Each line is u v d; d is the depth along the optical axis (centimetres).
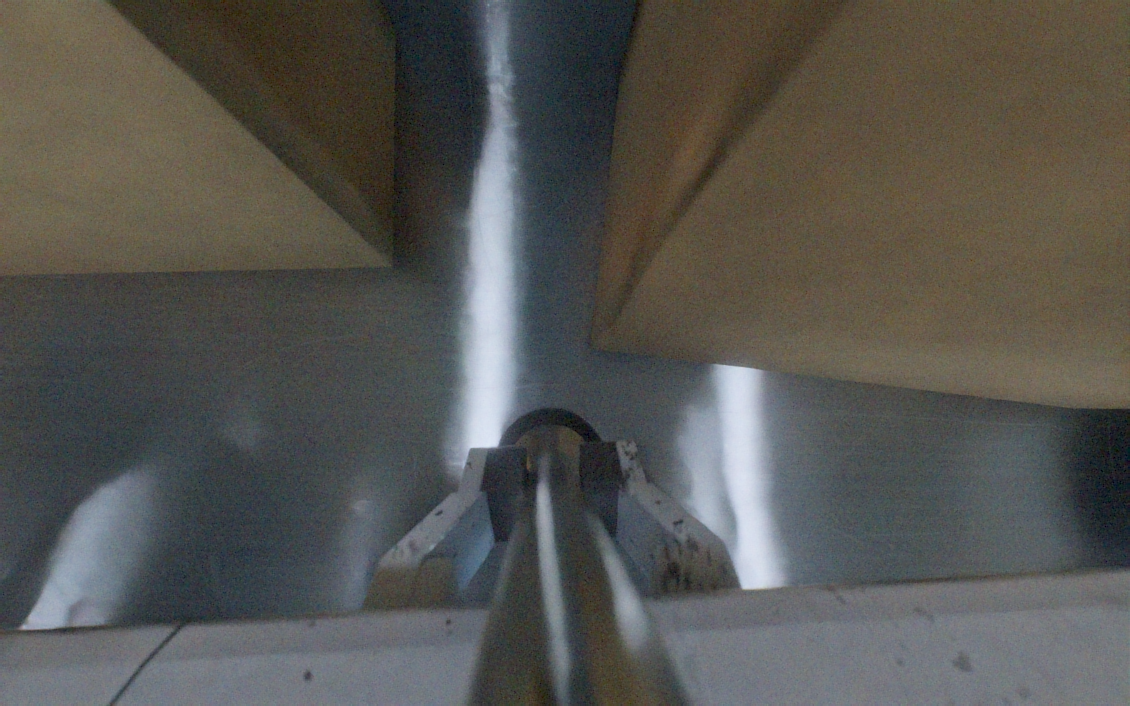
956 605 5.9
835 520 14.6
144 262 13.6
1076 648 5.4
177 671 5.4
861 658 5.3
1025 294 5.7
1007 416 15.5
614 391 14.8
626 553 14.1
